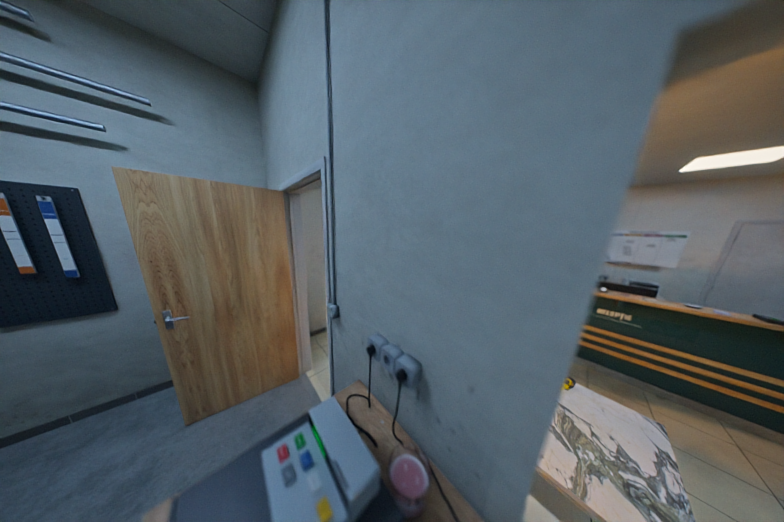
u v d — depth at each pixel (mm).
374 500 451
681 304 1880
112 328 1561
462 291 471
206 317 1455
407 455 582
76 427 1483
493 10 351
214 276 1433
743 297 2634
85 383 1523
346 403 803
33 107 1181
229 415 1627
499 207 385
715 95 1160
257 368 1765
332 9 737
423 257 552
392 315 697
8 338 1272
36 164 1222
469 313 465
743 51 241
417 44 479
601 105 270
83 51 1253
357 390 878
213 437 1455
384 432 701
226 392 1647
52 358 1399
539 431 382
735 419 1718
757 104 1218
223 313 1516
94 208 1395
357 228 802
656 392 2033
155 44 1434
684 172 2450
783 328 1448
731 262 2666
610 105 264
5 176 1165
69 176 1305
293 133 1246
